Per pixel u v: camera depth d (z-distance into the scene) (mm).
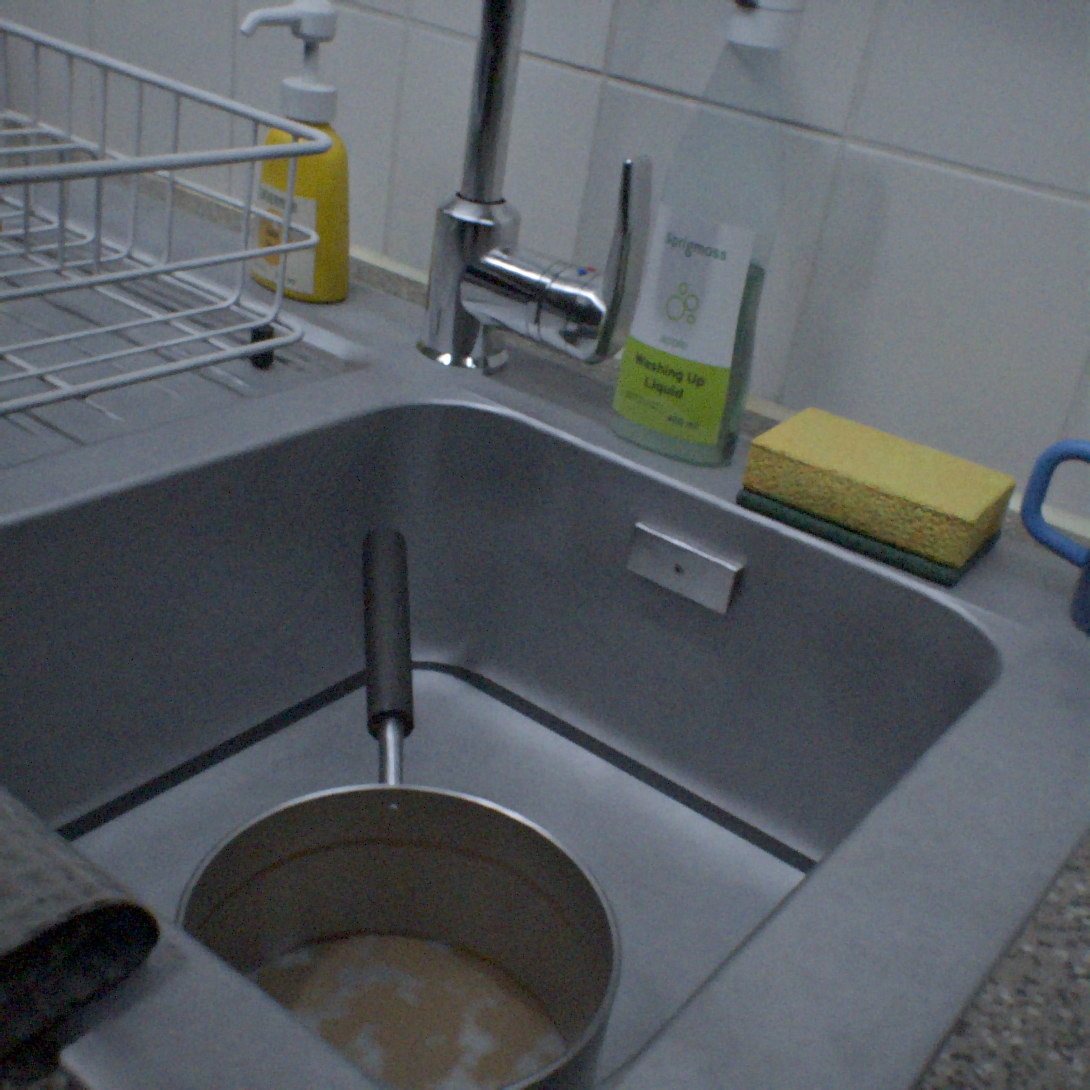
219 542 649
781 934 403
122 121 1053
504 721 759
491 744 743
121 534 599
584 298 703
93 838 629
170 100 1015
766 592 662
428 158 886
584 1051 465
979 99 674
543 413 732
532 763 733
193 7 972
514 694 769
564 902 552
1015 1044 384
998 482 643
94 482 589
